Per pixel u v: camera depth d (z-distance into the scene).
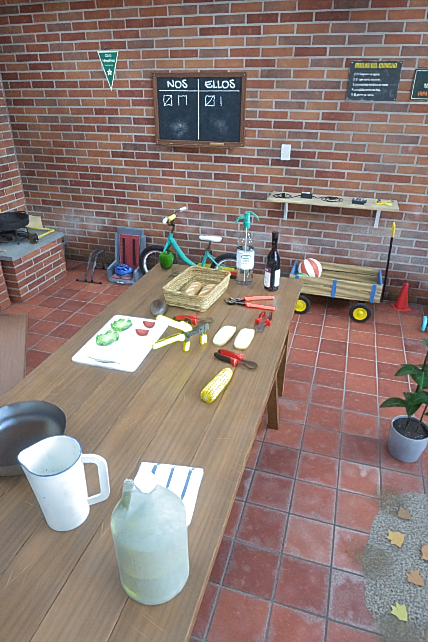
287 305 2.050
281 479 2.075
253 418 1.353
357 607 1.556
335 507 1.937
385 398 2.616
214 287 2.122
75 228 4.464
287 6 3.035
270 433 2.351
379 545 1.770
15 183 4.319
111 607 0.856
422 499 1.970
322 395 2.641
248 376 1.549
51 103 3.902
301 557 1.727
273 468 2.135
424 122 3.119
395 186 3.371
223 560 1.716
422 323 3.311
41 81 3.834
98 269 4.434
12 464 1.177
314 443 2.285
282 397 2.624
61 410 1.248
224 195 3.822
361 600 1.578
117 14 3.390
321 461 2.175
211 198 3.871
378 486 2.037
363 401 2.591
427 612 1.537
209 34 3.266
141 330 1.765
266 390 1.478
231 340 1.767
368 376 2.815
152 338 1.757
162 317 1.547
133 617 0.840
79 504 0.989
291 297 2.128
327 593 1.601
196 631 1.486
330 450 2.241
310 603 1.570
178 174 3.859
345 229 3.644
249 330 1.799
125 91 3.656
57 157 4.140
